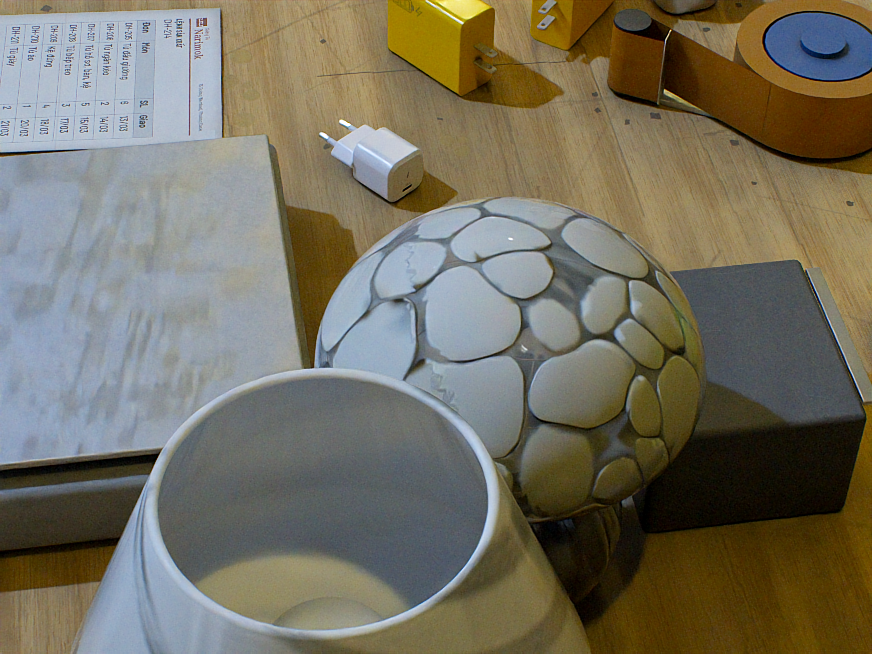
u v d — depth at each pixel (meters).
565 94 1.253
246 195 1.079
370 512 0.822
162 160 1.100
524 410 0.794
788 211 1.173
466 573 0.637
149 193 1.079
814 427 0.948
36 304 1.013
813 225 1.164
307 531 0.824
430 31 1.233
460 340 0.802
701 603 0.957
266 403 0.714
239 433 0.730
